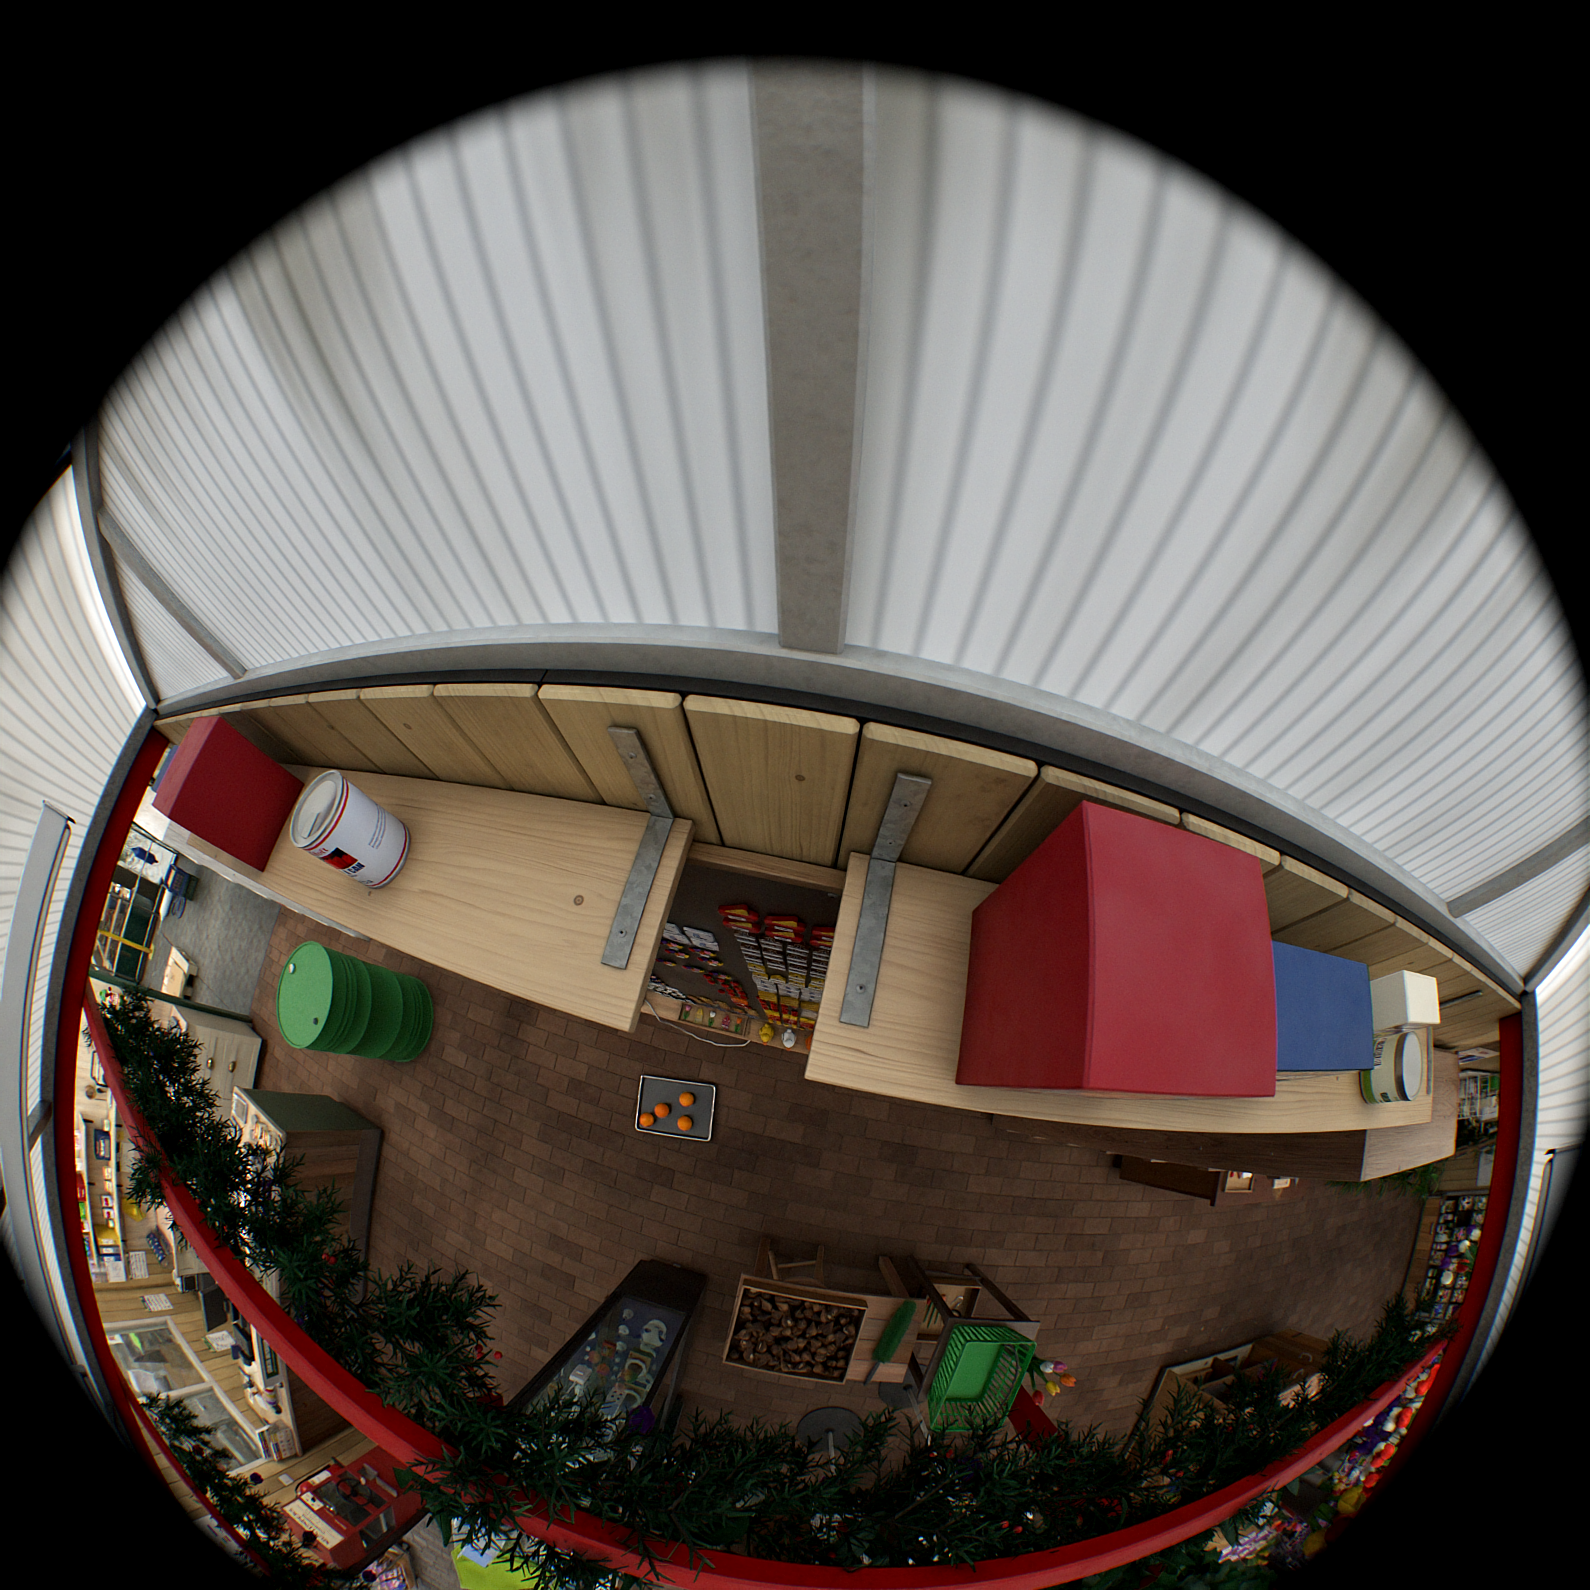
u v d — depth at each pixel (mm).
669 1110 2452
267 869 462
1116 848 217
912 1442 316
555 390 131
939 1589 121
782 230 57
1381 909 224
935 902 411
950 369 107
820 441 145
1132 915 205
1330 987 217
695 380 130
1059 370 91
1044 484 142
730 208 50
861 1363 1477
